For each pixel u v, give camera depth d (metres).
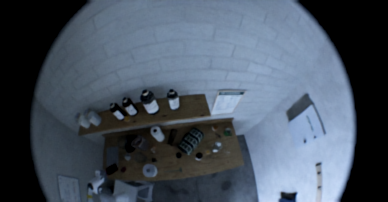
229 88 0.771
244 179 1.794
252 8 0.175
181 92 0.748
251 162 1.955
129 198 0.926
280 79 0.663
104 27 0.165
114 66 0.399
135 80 0.546
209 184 1.758
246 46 0.419
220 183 1.767
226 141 1.234
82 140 0.957
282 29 0.222
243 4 0.168
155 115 0.687
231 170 1.883
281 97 0.947
